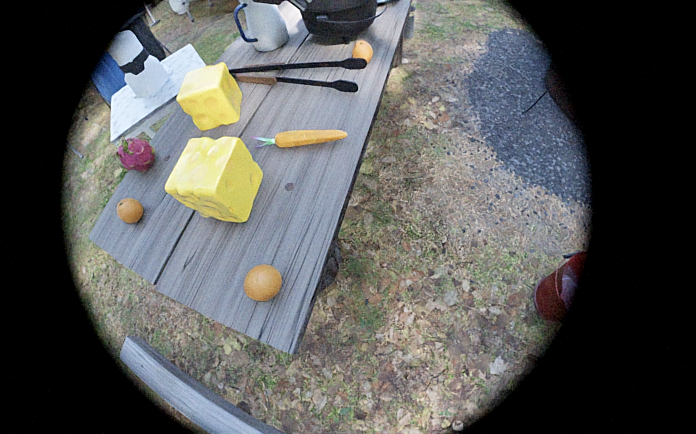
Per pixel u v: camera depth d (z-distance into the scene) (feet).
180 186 1.051
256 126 1.666
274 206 1.325
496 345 2.743
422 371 2.788
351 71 1.785
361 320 3.219
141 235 1.393
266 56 2.117
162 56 6.953
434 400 2.597
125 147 1.367
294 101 1.725
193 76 1.567
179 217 1.405
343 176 1.342
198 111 1.584
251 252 1.216
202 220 1.364
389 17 2.123
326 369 2.990
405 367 2.851
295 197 1.330
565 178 3.598
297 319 1.027
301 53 2.034
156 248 1.328
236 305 1.099
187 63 2.815
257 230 1.271
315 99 1.695
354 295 3.388
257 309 1.075
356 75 1.752
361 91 1.655
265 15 1.885
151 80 2.538
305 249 1.175
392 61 1.802
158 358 3.203
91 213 5.197
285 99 1.754
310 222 1.240
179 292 1.174
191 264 1.240
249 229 1.282
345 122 1.537
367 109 1.560
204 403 2.726
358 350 3.044
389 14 2.154
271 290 0.979
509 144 4.114
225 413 2.643
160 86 2.639
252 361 3.172
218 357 3.257
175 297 1.164
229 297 1.122
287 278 1.122
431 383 2.703
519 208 3.536
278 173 1.431
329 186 1.326
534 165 3.827
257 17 1.885
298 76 1.868
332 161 1.405
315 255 1.152
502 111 4.500
